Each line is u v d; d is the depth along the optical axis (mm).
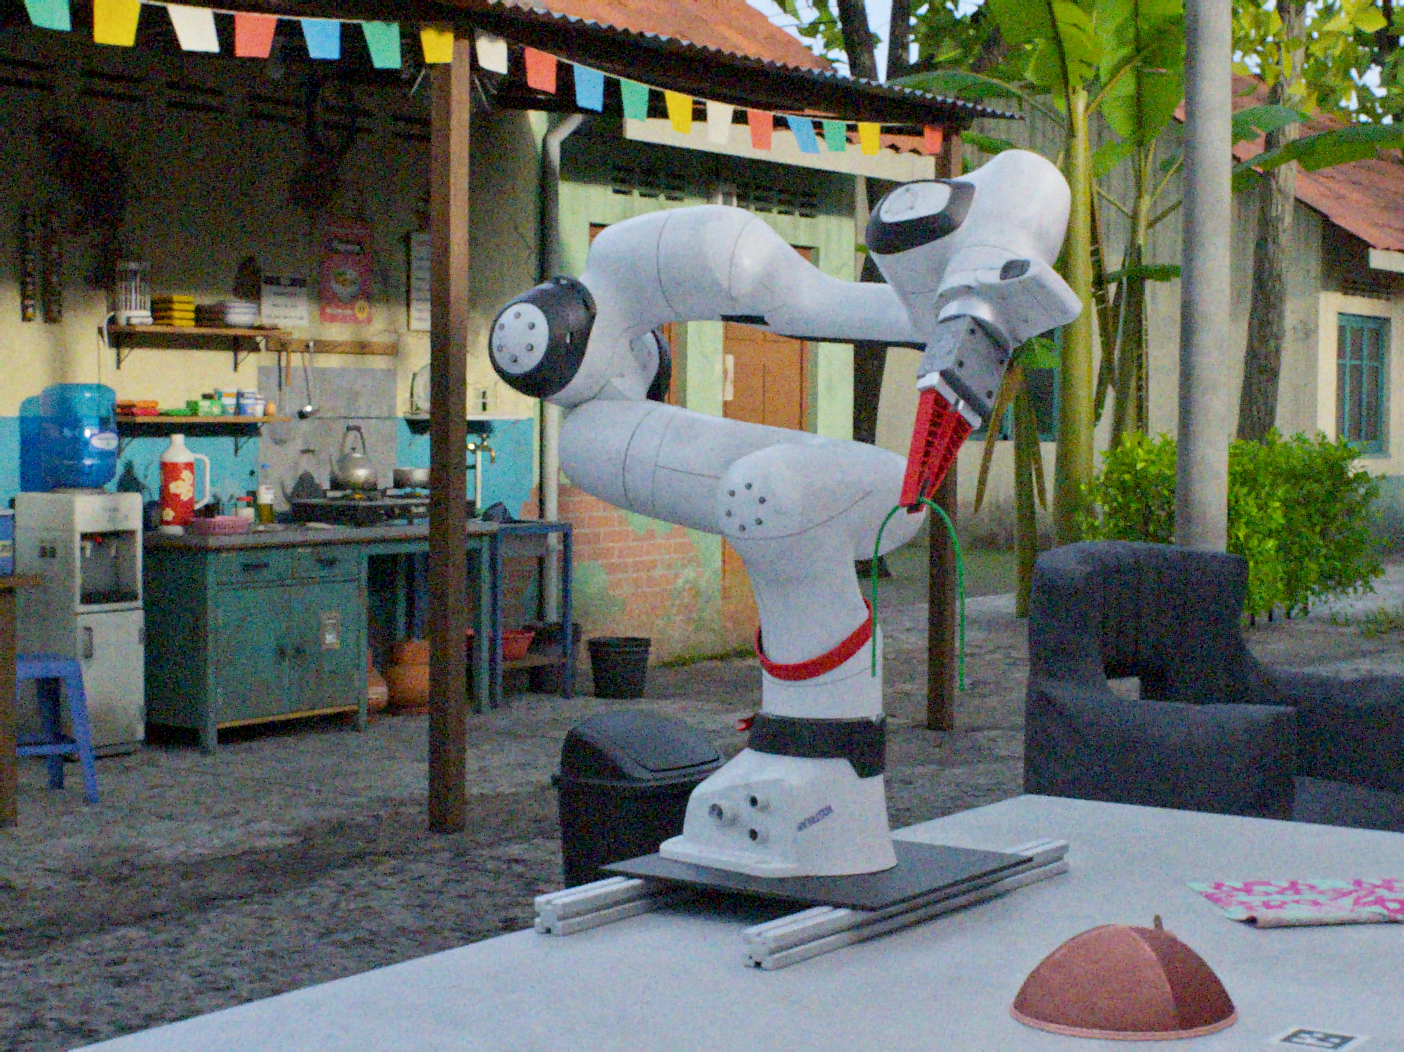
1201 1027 1814
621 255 2384
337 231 10053
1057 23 13542
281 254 9802
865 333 2346
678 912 2244
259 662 9010
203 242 9454
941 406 2102
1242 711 3992
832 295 2372
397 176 10345
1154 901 2311
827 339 2374
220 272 9534
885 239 2215
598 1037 1796
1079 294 14501
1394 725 4426
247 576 8945
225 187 9538
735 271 2333
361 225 10169
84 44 8933
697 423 2336
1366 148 14306
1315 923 2199
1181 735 4027
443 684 7233
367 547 9471
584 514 11477
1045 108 14659
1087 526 13437
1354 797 4295
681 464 2315
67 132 8885
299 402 9908
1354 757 4477
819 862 2234
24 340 8761
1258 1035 1815
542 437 11172
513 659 10453
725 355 12525
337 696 9357
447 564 7207
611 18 11757
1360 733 4468
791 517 2173
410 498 9915
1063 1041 1795
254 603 8979
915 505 2055
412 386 10471
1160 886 2384
